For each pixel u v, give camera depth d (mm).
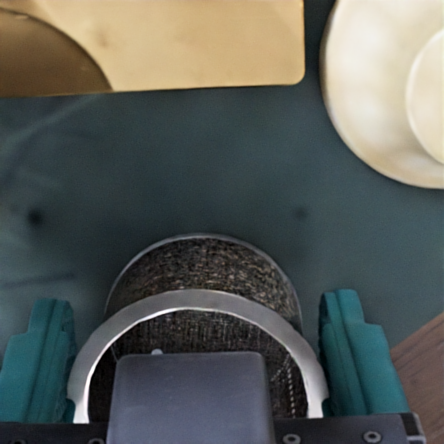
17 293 342
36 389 251
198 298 270
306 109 309
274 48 293
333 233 322
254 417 180
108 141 320
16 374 257
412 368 337
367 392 237
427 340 332
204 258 306
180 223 327
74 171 325
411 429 220
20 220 333
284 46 293
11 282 341
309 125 311
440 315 329
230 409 183
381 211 318
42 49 301
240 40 294
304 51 303
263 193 320
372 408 231
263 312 269
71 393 285
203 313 333
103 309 341
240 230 325
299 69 295
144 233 330
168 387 191
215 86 299
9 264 339
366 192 316
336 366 252
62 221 331
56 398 250
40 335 274
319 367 273
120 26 296
